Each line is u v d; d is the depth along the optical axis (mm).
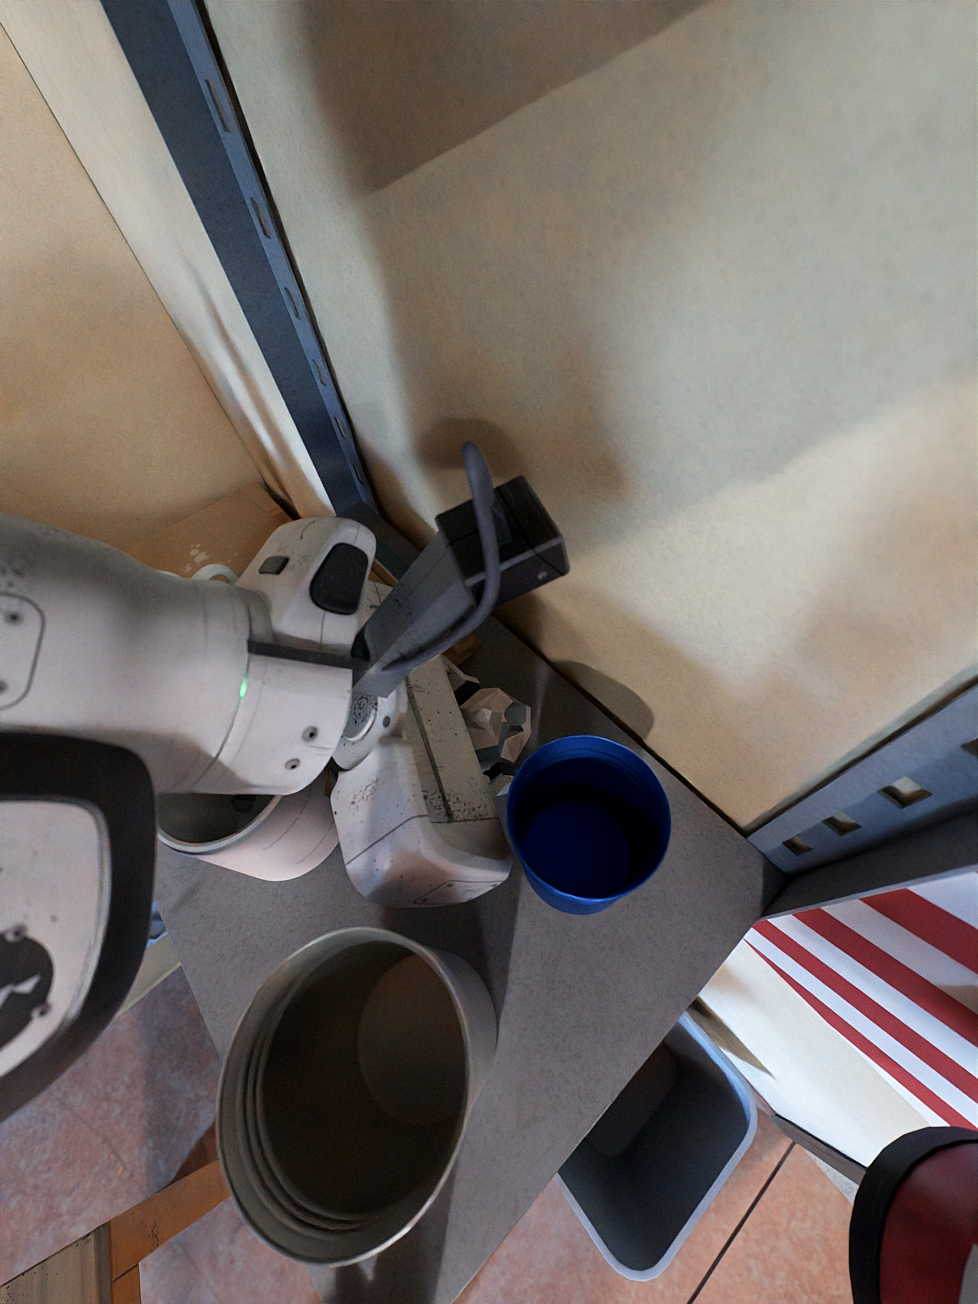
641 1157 844
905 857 195
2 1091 126
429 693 297
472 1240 239
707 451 182
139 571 174
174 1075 1023
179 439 870
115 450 819
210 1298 855
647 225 151
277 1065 200
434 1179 156
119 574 163
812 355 138
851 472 148
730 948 292
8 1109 133
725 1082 761
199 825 306
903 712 184
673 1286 819
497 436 279
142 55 264
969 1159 207
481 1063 209
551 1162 251
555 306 195
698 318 156
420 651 226
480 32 154
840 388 138
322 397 438
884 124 103
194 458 905
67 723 146
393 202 230
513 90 157
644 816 273
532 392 235
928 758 179
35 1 416
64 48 430
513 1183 248
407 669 222
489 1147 255
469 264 217
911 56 96
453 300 239
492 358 243
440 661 329
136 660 159
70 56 430
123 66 362
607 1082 265
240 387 684
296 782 215
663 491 209
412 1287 232
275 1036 198
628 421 201
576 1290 826
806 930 344
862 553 160
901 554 151
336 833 333
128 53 261
